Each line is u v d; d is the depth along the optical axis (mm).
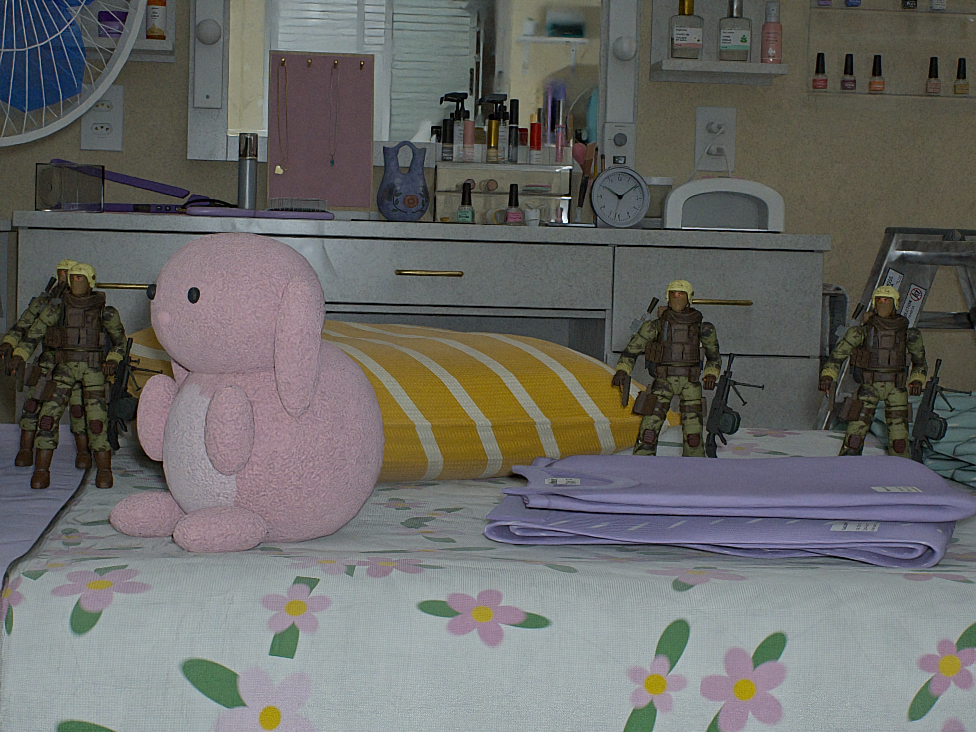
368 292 3406
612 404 1616
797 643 1095
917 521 1232
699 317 1528
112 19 3684
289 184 3750
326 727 1067
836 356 1539
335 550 1238
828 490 1299
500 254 3424
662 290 3454
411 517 1402
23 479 1562
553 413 1591
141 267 3366
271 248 1235
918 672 1098
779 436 1897
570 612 1092
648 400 1529
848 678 1094
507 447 1583
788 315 3478
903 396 1535
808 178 3925
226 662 1065
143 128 3796
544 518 1265
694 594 1110
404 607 1084
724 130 3867
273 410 1228
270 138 3753
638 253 3447
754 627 1097
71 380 1503
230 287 1212
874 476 1375
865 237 3943
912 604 1117
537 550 1270
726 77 3886
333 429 1240
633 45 3774
